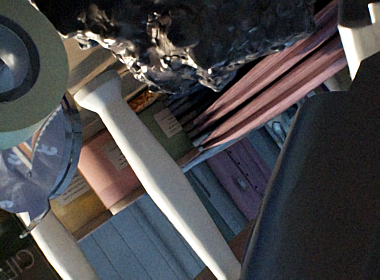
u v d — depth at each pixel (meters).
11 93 0.218
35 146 0.308
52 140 0.300
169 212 0.528
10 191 0.320
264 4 0.238
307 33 0.264
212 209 3.049
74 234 0.771
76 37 0.244
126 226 3.056
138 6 0.229
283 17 0.244
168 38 0.226
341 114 0.077
